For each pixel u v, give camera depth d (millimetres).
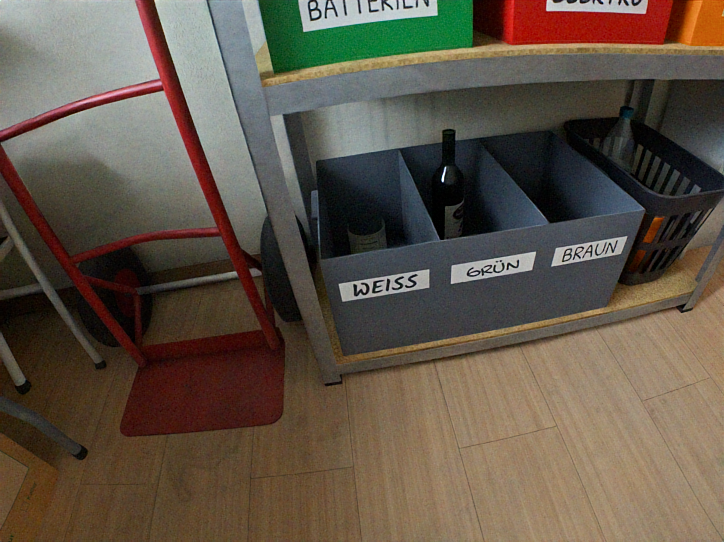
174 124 800
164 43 444
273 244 771
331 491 622
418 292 656
